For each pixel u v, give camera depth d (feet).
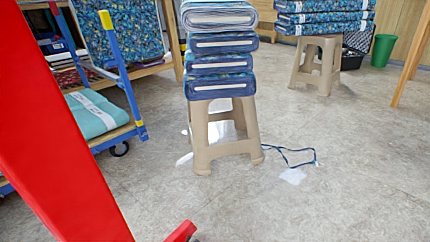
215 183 3.802
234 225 3.172
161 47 6.150
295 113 5.700
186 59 2.535
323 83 6.324
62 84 5.258
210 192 3.646
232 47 2.592
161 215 3.299
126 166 4.129
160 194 3.611
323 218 3.266
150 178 3.890
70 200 0.876
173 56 6.914
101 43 5.090
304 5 5.423
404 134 4.971
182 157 4.334
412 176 3.945
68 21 10.162
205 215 3.301
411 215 3.310
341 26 5.914
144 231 3.095
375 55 8.376
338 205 3.449
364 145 4.651
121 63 3.436
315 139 4.813
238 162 4.224
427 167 4.129
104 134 3.867
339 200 3.525
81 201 0.912
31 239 2.998
